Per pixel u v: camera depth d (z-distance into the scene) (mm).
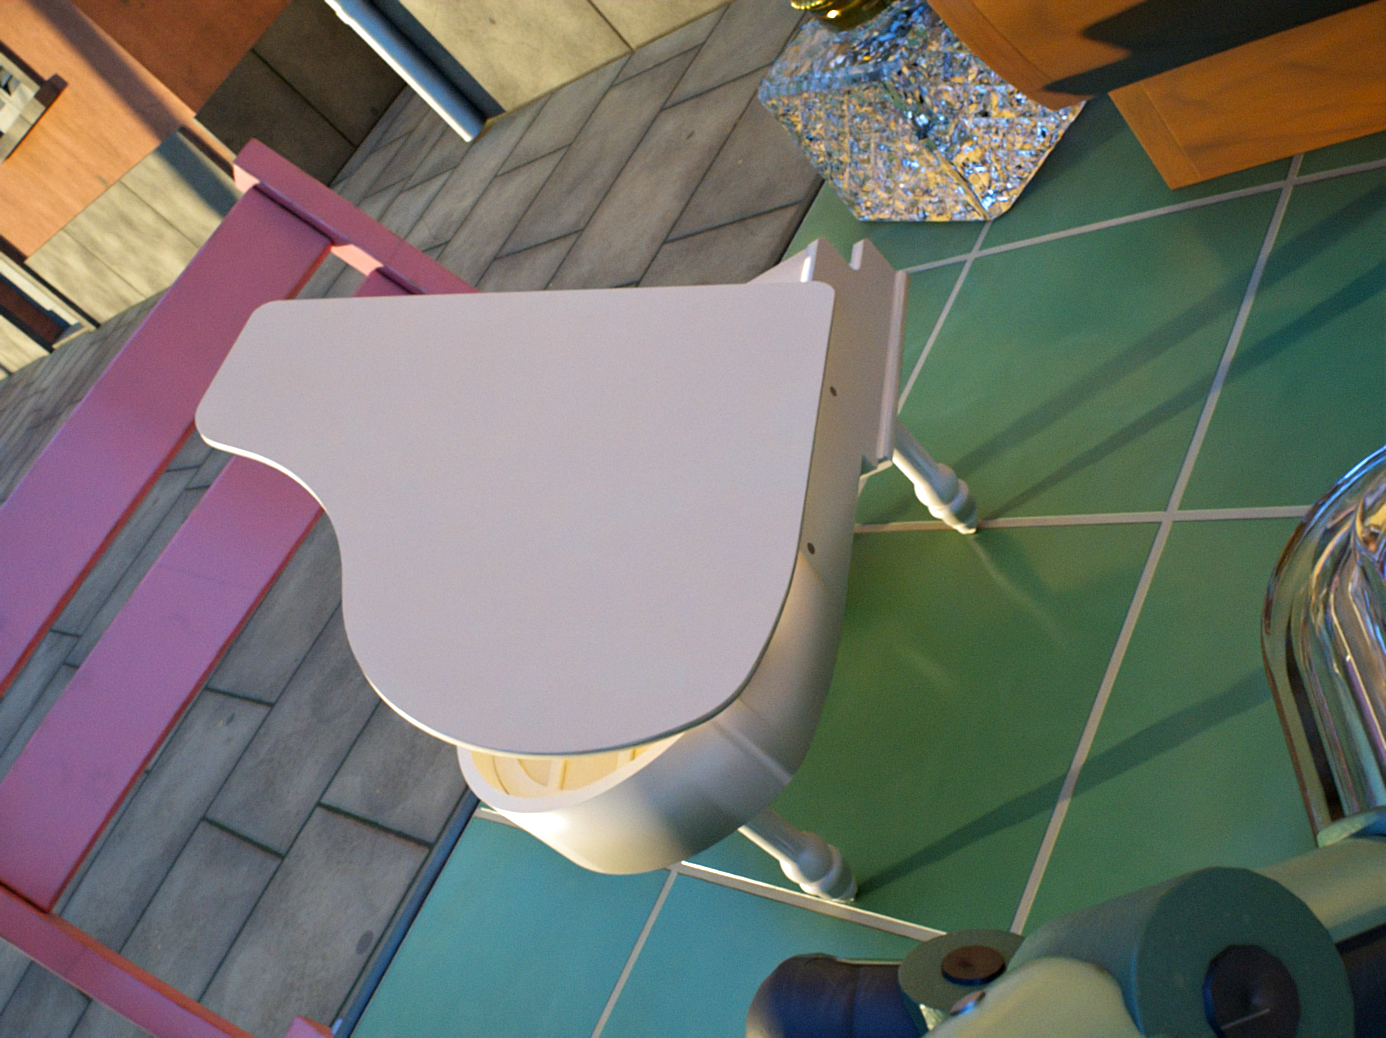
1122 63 287
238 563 762
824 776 301
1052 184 386
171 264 6352
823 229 466
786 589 209
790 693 212
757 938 285
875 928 265
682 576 214
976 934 109
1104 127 385
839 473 243
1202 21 269
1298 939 70
